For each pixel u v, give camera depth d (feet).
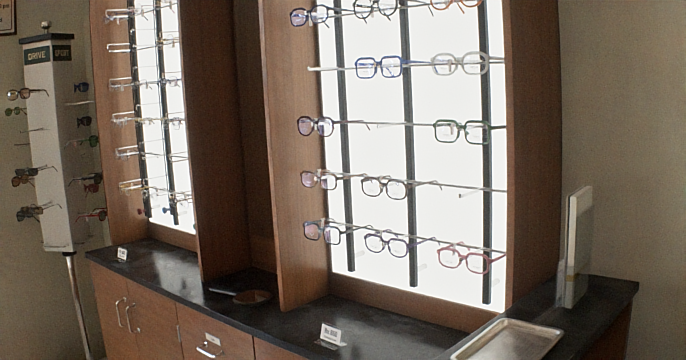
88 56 9.252
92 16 7.309
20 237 8.769
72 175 8.120
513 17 3.433
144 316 6.695
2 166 8.461
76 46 9.202
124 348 7.355
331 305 5.509
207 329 5.709
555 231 4.142
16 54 8.441
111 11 7.502
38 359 9.057
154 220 8.104
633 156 3.738
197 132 6.087
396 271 5.185
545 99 3.834
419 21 4.576
